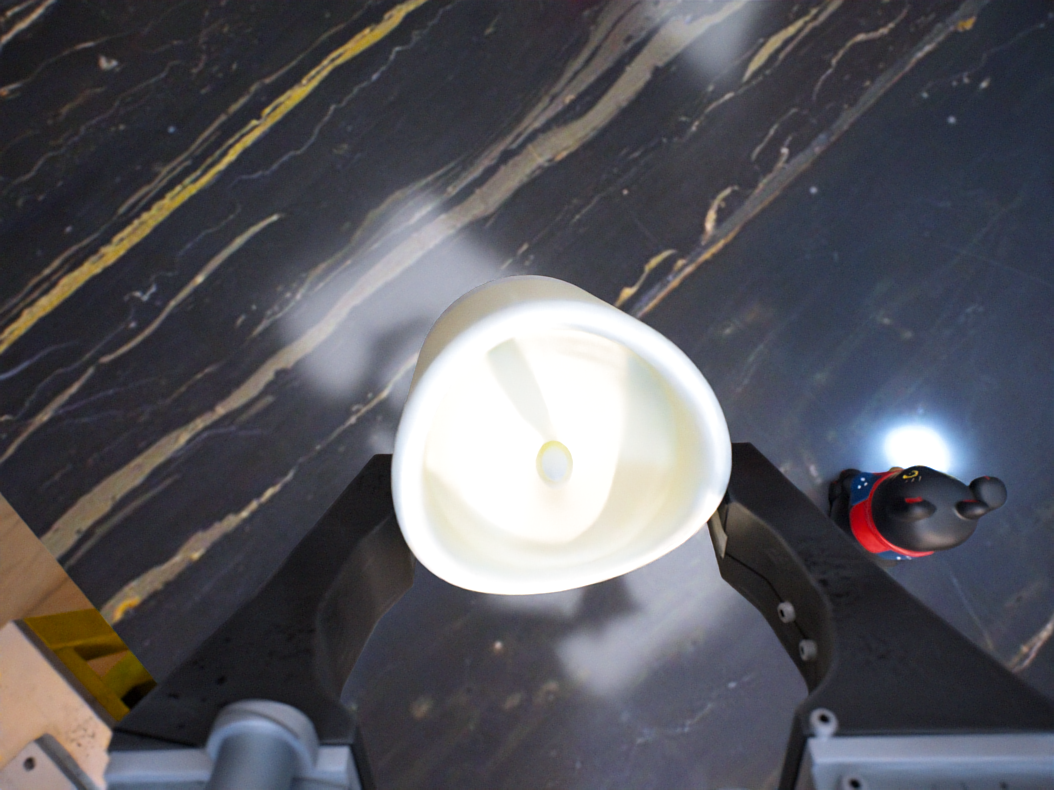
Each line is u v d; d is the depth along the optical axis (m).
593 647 0.369
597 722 0.363
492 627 0.370
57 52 0.420
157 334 0.394
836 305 0.399
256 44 0.422
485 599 0.373
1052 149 0.414
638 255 0.403
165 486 0.381
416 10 0.426
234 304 0.397
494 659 0.368
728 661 0.368
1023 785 0.128
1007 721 0.134
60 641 0.664
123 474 0.382
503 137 0.414
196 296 0.398
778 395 0.391
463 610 0.372
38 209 0.405
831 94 0.419
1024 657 0.370
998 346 0.396
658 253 0.403
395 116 0.415
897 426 0.388
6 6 0.425
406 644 0.369
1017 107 0.418
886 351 0.395
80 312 0.396
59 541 0.376
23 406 0.387
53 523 0.378
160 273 0.400
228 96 0.417
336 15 0.425
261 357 0.392
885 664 0.144
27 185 0.407
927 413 0.390
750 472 0.188
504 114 0.416
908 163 0.413
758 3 0.428
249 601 0.163
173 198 0.407
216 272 0.400
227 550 0.376
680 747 0.362
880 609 0.153
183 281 0.399
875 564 0.163
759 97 0.419
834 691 0.140
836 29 0.426
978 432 0.388
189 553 0.375
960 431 0.388
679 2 0.428
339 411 0.388
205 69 0.419
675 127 0.415
